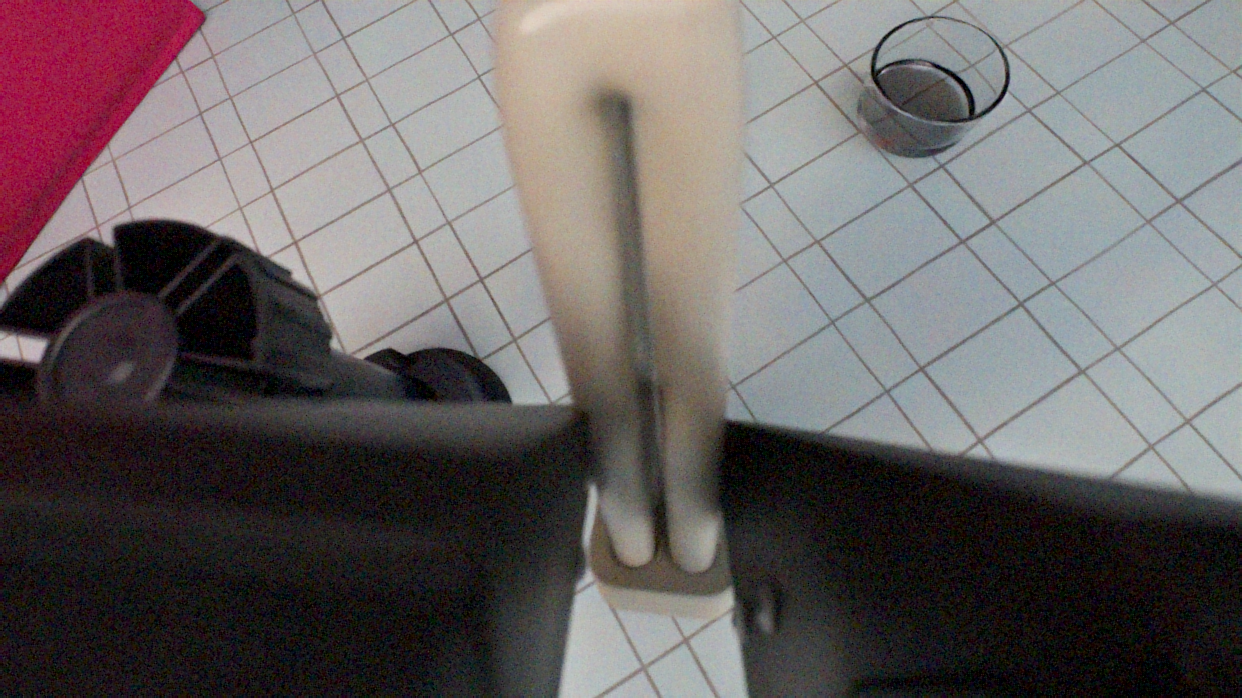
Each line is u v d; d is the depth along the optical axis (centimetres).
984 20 25.1
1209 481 18.8
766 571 7.1
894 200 22.9
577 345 6.5
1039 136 23.2
